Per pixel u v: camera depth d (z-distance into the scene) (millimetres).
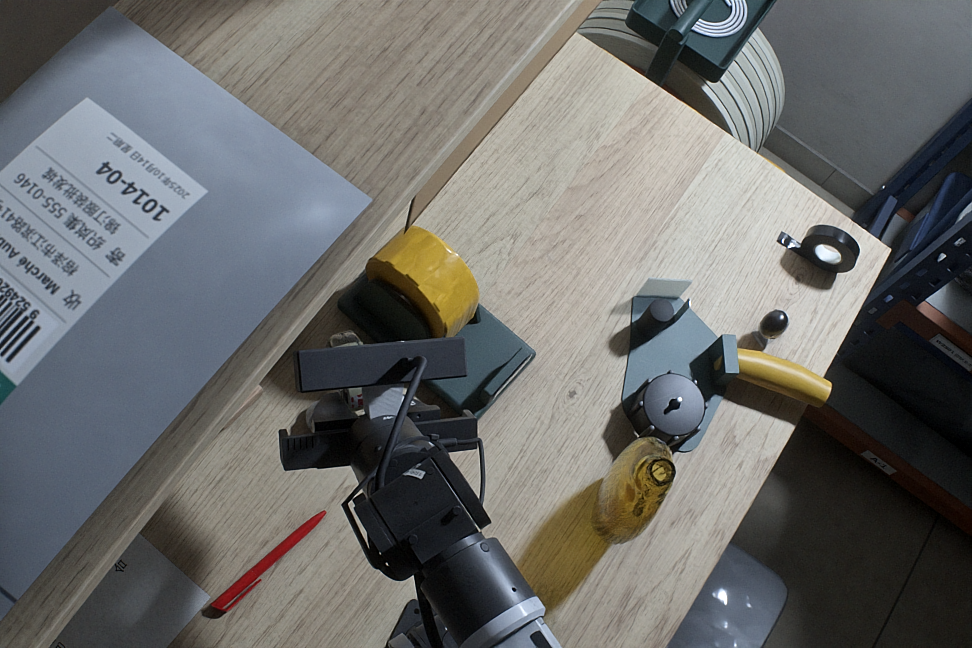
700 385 1112
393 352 766
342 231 475
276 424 1025
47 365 404
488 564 640
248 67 520
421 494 656
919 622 1896
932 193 2022
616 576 1028
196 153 454
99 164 439
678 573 1039
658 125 1222
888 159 2026
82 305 415
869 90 1915
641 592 1026
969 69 1729
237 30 527
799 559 1903
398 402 775
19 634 409
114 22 494
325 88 523
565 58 1234
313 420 791
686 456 1084
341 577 984
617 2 1716
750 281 1169
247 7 533
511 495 1039
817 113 2048
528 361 1072
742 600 1857
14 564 393
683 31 1481
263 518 991
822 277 1188
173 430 451
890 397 1910
